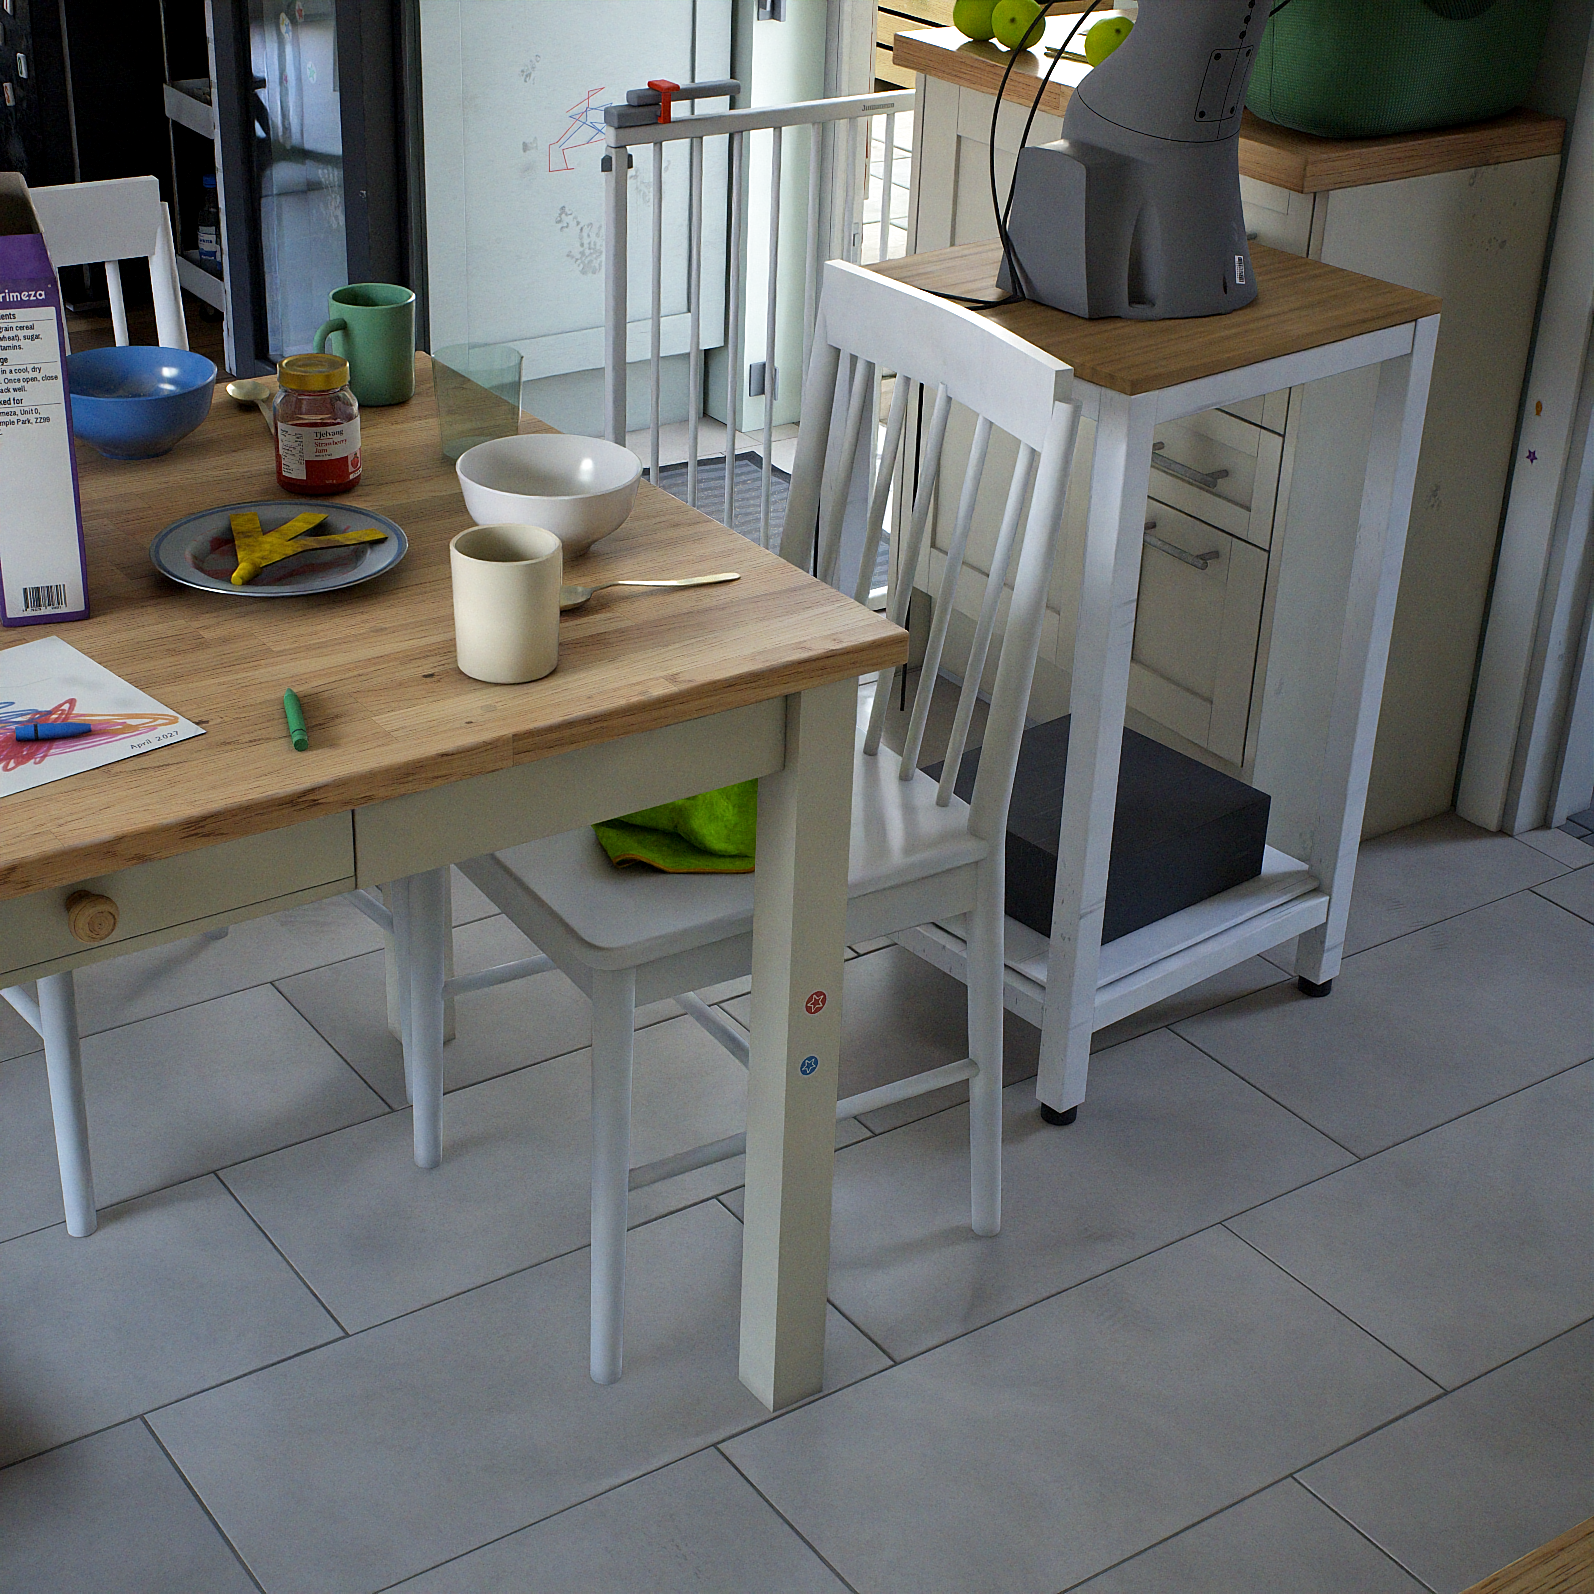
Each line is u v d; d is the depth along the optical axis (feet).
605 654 6.303
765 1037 7.055
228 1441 7.368
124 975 9.576
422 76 13.202
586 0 13.597
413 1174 8.535
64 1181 8.092
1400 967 9.949
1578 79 9.760
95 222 8.477
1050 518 7.207
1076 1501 7.273
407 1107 8.886
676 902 7.187
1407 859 10.735
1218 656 10.260
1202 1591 6.979
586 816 6.317
